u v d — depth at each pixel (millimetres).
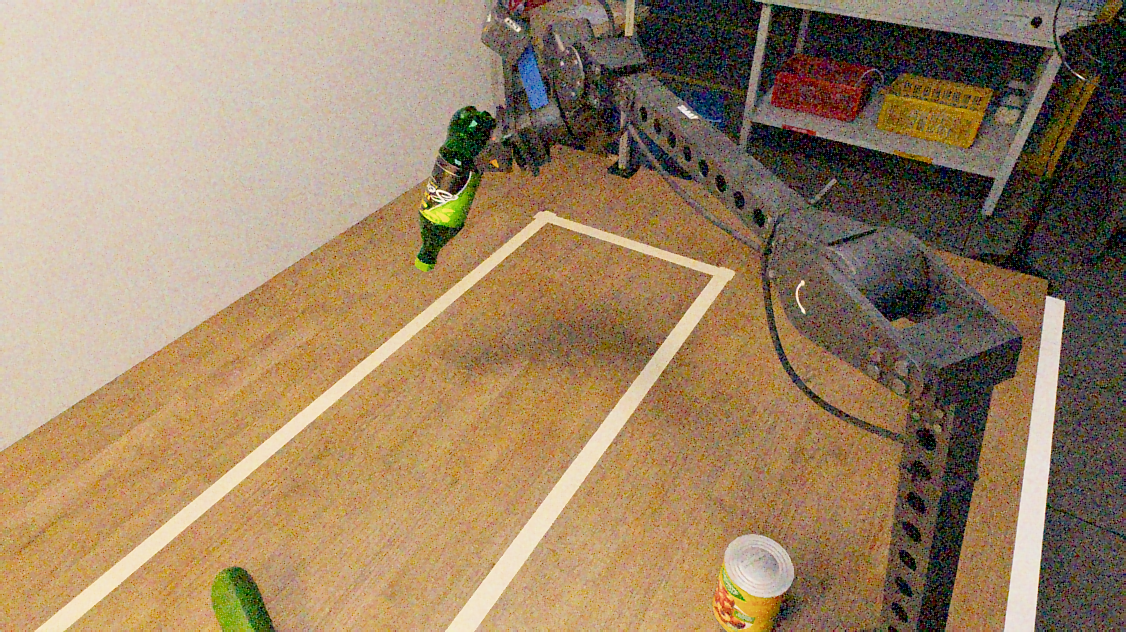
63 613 827
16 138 901
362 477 977
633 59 697
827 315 457
